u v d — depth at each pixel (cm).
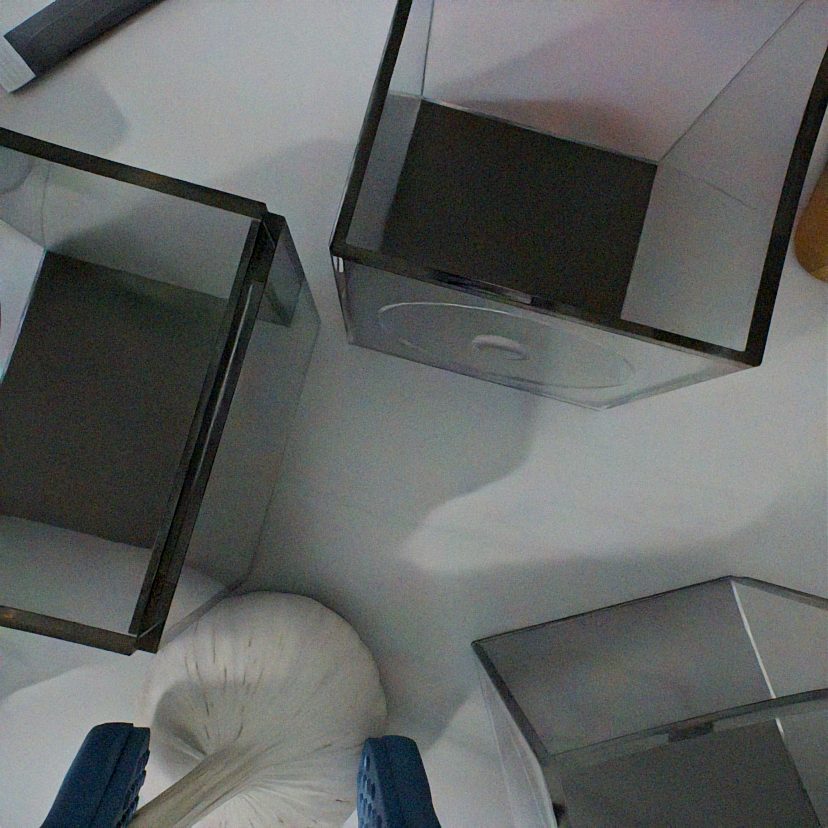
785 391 18.9
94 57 18.9
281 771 13.4
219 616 15.1
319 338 18.4
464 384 18.5
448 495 18.1
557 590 18.0
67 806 10.9
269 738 13.4
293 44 19.2
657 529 18.3
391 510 18.0
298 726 13.7
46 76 18.7
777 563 18.4
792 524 18.5
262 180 18.7
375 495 18.0
